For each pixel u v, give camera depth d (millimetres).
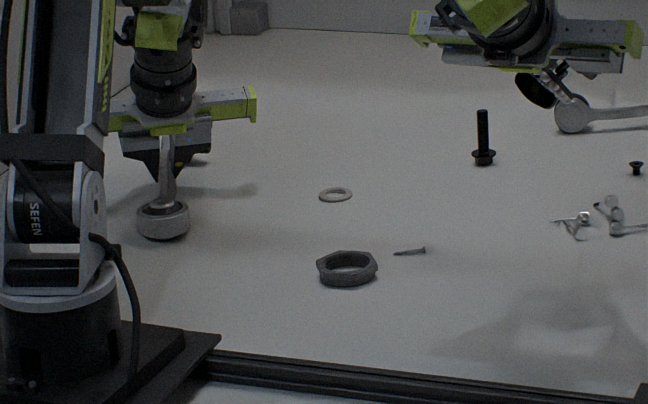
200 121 1825
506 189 1821
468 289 1607
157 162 1855
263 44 2339
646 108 1948
